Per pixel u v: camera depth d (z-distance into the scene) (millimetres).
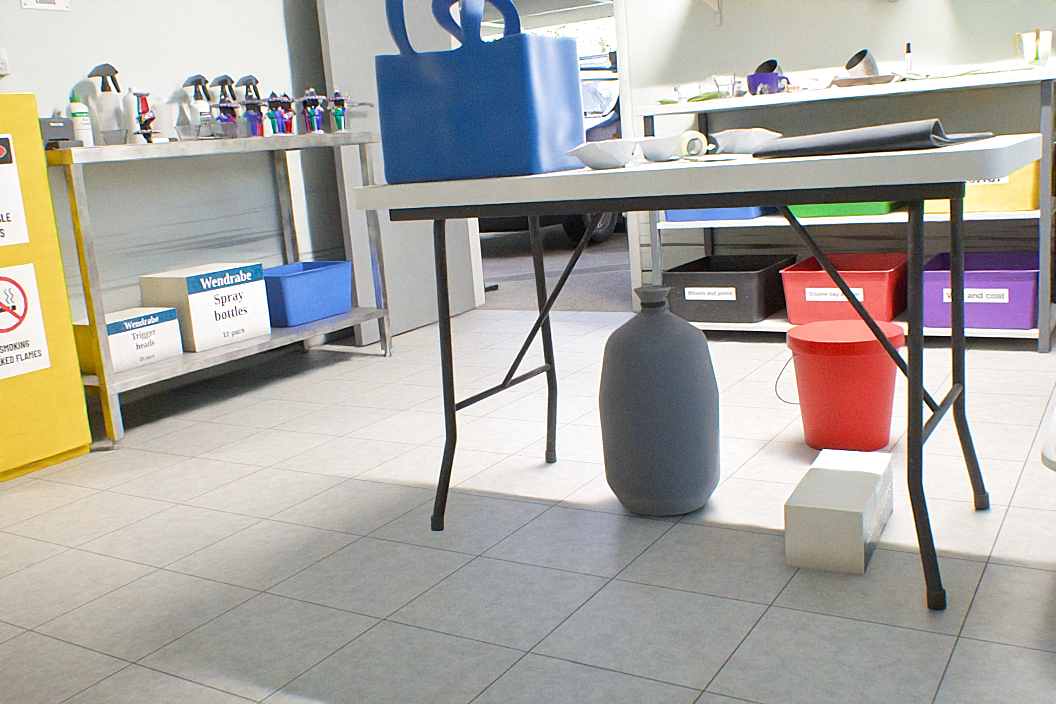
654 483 2114
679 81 4376
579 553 2022
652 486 2116
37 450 2902
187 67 3901
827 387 2449
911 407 1654
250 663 1682
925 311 3496
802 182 1586
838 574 1828
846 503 1838
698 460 2116
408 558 2069
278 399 3573
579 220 7645
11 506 2618
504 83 1891
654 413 2080
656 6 4361
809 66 4078
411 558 2067
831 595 1750
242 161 4151
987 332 3382
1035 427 2557
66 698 1614
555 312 4905
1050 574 1753
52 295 2927
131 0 3678
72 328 2985
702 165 1679
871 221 3507
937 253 3856
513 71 1878
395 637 1733
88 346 3240
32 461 2890
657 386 2076
